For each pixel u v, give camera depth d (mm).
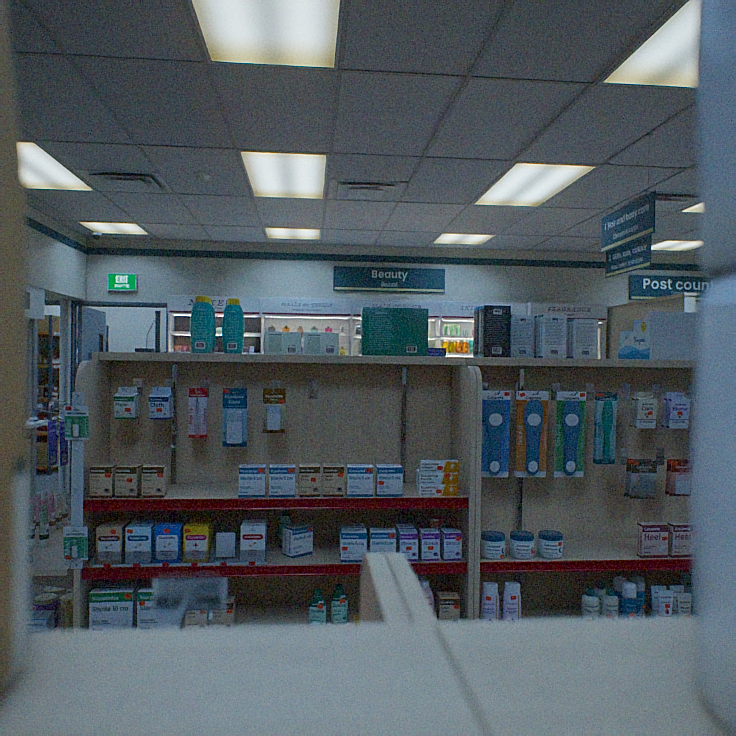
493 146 4102
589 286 7858
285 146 4155
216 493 2135
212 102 3459
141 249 7367
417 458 2393
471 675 322
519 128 3782
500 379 2418
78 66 3053
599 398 2298
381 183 5091
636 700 300
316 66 3010
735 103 264
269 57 2927
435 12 2541
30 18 2628
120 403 2129
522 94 3305
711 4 282
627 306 7105
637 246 5179
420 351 2326
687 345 2391
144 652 342
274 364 2342
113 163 4565
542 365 2293
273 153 4281
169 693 301
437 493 2138
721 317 275
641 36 2694
